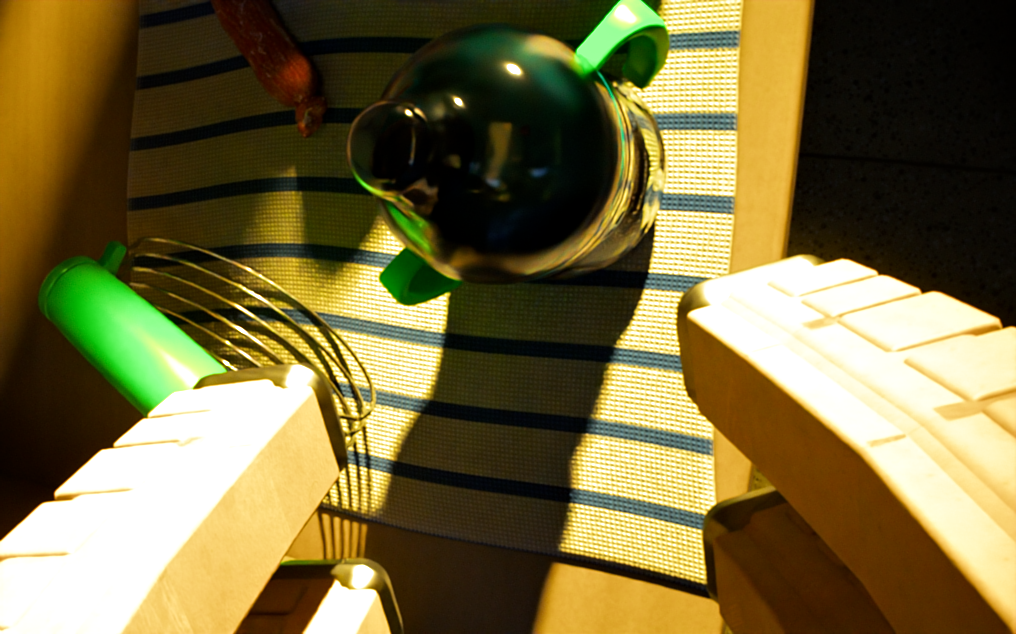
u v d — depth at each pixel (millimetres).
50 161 438
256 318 388
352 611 114
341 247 366
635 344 315
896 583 59
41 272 453
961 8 929
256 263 387
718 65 285
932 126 966
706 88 288
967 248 970
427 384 358
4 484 472
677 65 291
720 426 94
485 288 339
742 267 294
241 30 349
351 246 363
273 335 389
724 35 282
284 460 98
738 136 287
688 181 297
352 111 353
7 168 454
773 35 276
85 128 423
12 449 487
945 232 978
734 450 306
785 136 281
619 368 320
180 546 78
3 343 476
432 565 371
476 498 355
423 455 363
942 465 58
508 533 351
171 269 409
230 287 395
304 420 103
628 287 313
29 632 68
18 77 440
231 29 353
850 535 68
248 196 383
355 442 378
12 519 422
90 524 82
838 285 89
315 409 106
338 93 354
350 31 347
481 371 346
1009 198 940
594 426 328
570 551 340
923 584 55
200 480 89
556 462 337
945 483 56
